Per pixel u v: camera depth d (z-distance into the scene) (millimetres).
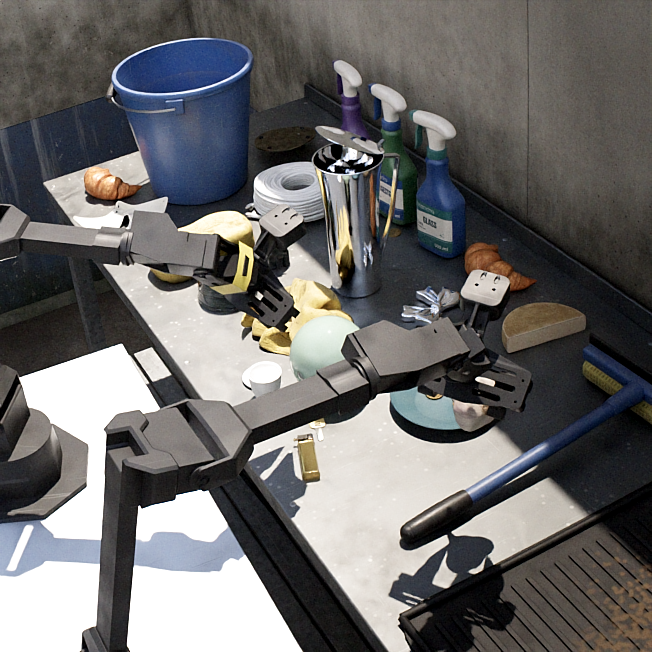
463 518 1345
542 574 1233
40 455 1567
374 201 1716
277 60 2635
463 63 1862
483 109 1848
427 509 1337
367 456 1481
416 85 2043
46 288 3378
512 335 1585
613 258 1621
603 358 1461
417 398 1555
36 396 1802
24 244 1382
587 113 1575
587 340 1581
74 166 3225
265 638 1290
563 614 1174
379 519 1377
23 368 3156
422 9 1932
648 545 1225
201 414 1037
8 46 3001
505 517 1329
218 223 1992
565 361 1553
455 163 1997
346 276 1786
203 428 1028
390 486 1422
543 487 1356
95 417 1725
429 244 1858
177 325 1842
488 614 1204
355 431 1529
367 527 1370
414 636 1195
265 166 2260
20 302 3371
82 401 1766
